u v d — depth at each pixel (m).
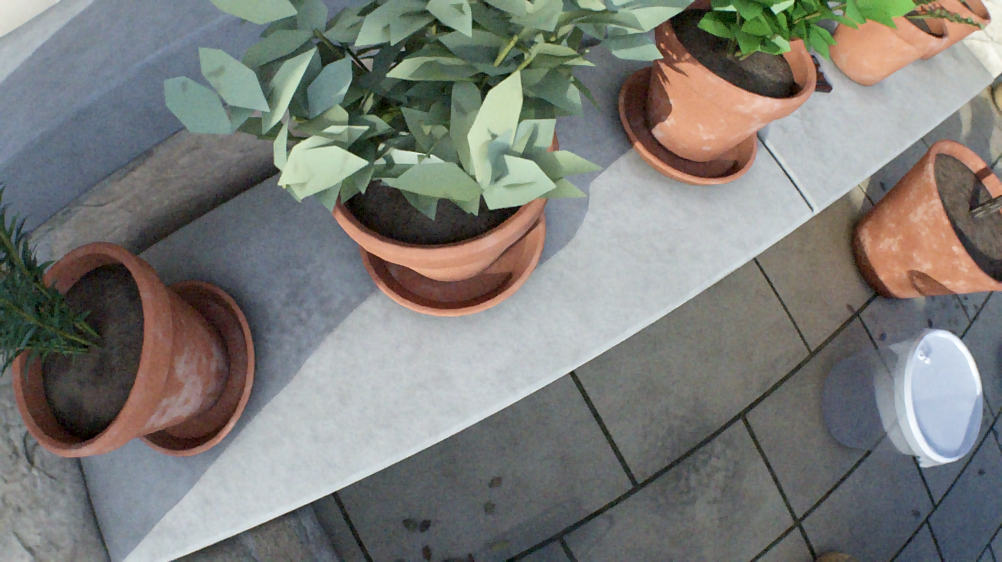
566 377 1.152
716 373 1.155
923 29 0.408
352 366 0.385
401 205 0.284
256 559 0.688
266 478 0.351
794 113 0.492
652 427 1.110
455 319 0.400
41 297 0.189
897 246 1.039
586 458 1.086
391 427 0.370
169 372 0.258
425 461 1.081
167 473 0.346
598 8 0.183
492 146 0.165
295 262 0.415
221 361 0.352
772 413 1.117
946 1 0.437
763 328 1.196
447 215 0.282
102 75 0.252
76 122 0.254
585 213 0.435
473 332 0.397
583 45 0.565
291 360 0.385
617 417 1.119
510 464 1.081
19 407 0.212
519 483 1.066
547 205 0.437
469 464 1.080
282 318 0.398
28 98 0.250
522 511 1.043
